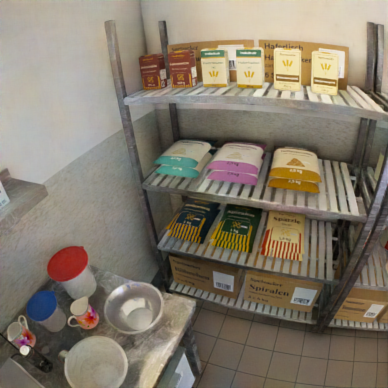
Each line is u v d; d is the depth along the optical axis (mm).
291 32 1009
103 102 1121
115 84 990
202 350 1482
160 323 789
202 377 1316
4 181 697
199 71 1118
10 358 573
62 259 860
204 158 1329
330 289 1721
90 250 1187
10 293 746
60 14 743
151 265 1816
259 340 1490
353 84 1020
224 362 1390
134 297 856
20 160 761
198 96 895
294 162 1073
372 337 1283
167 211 1948
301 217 1432
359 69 962
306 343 1399
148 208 1366
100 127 1137
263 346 1447
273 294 1466
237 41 966
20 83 689
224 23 1109
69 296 896
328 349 1318
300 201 1011
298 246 1249
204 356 1443
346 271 1059
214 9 1079
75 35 853
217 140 1530
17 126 722
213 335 1570
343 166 1217
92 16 901
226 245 1413
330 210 942
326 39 955
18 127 727
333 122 1179
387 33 781
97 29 956
